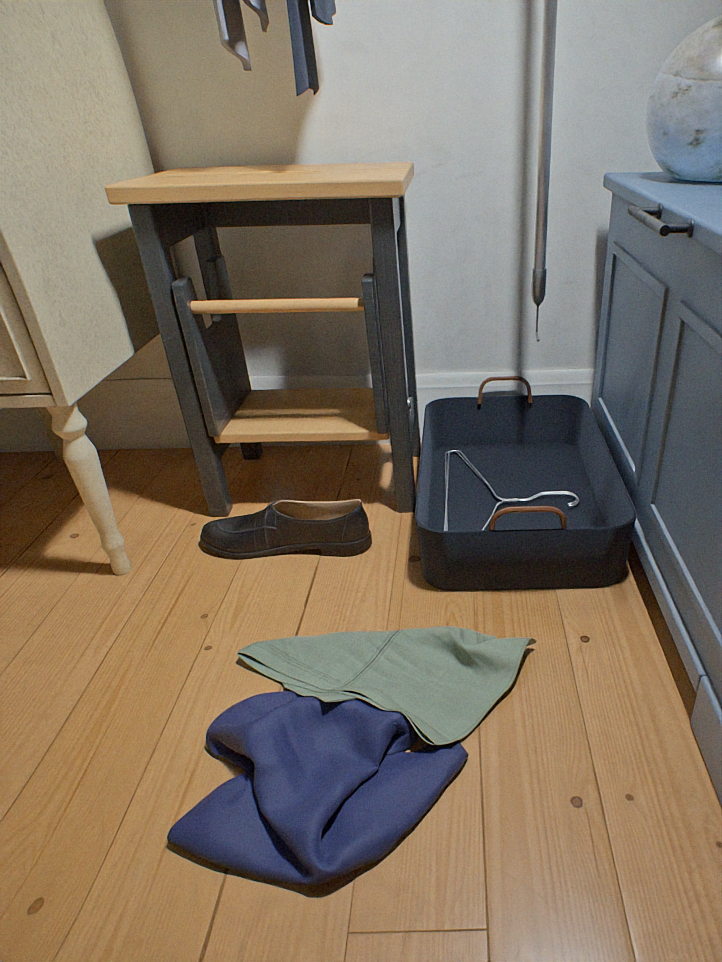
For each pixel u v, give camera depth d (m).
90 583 0.960
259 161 1.082
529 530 0.872
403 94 1.037
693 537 0.721
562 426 1.303
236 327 1.120
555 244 1.163
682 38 1.009
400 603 0.911
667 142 0.883
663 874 0.589
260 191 0.835
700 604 0.692
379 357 0.964
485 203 1.125
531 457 1.271
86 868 0.600
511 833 0.624
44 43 0.820
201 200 0.839
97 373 0.885
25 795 0.665
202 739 0.721
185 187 0.830
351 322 1.227
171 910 0.567
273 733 0.671
